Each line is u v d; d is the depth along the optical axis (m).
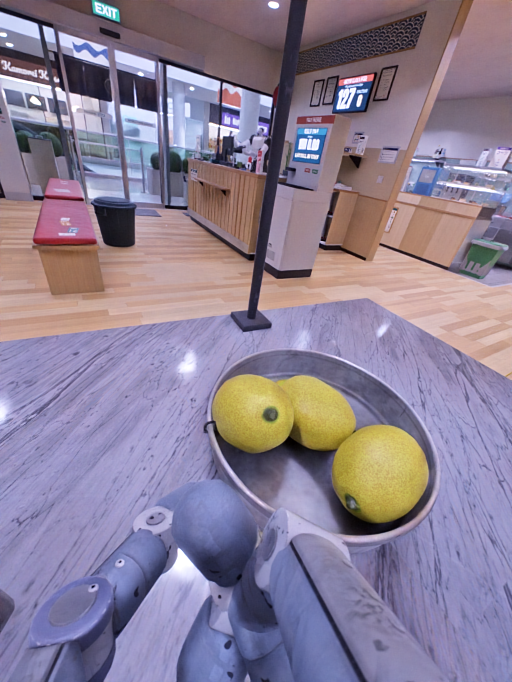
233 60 4.776
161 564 0.091
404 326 0.600
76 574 0.188
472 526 0.255
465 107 5.795
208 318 0.506
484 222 4.317
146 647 0.165
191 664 0.077
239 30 4.467
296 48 0.305
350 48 3.905
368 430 0.247
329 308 0.623
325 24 3.844
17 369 0.335
